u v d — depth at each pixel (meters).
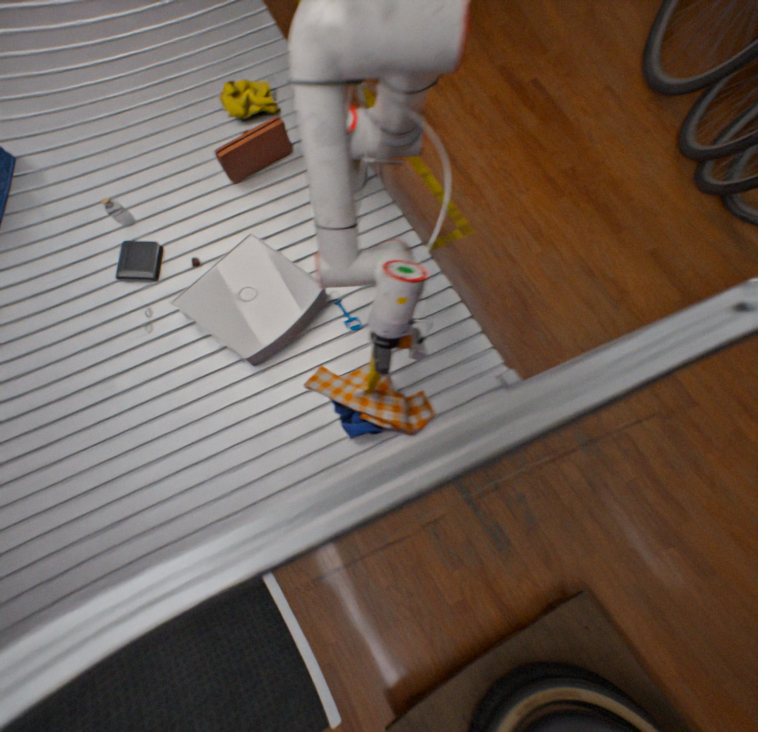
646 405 1.819
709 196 2.039
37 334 1.101
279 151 1.186
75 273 1.138
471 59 2.212
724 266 1.961
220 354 1.090
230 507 1.008
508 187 2.050
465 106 2.151
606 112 2.142
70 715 1.585
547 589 1.659
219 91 1.267
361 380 1.038
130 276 1.111
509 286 1.937
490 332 1.889
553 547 1.692
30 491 1.016
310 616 1.635
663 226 2.006
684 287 1.938
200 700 1.580
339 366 1.084
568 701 1.380
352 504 0.346
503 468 1.759
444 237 1.991
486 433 0.366
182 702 1.580
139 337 1.100
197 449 1.038
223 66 1.285
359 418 1.012
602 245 1.983
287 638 1.616
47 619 0.961
